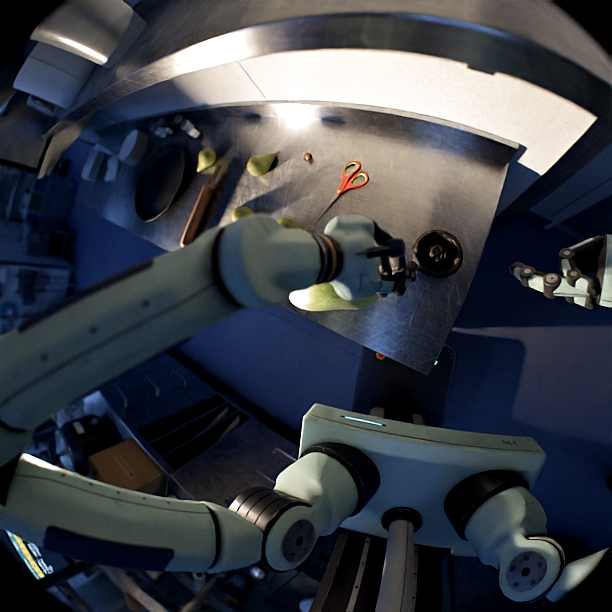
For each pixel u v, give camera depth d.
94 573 1.148
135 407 1.134
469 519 0.277
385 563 0.272
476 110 0.339
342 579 0.293
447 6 0.068
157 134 0.804
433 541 0.347
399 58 0.302
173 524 0.174
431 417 1.040
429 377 1.050
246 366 1.737
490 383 1.146
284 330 1.618
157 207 0.822
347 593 0.260
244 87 0.533
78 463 0.760
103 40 0.292
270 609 0.675
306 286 0.237
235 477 1.005
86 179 1.158
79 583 0.901
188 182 0.761
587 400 0.885
